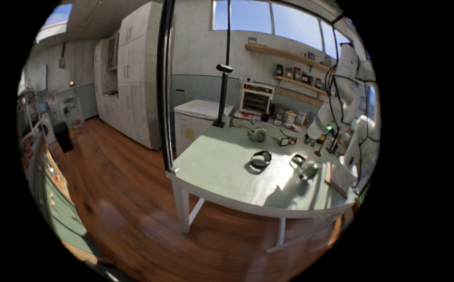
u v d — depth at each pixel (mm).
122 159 1440
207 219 807
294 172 280
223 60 1298
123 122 1839
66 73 1435
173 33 1415
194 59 1454
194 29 1276
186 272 275
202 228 715
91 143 1611
